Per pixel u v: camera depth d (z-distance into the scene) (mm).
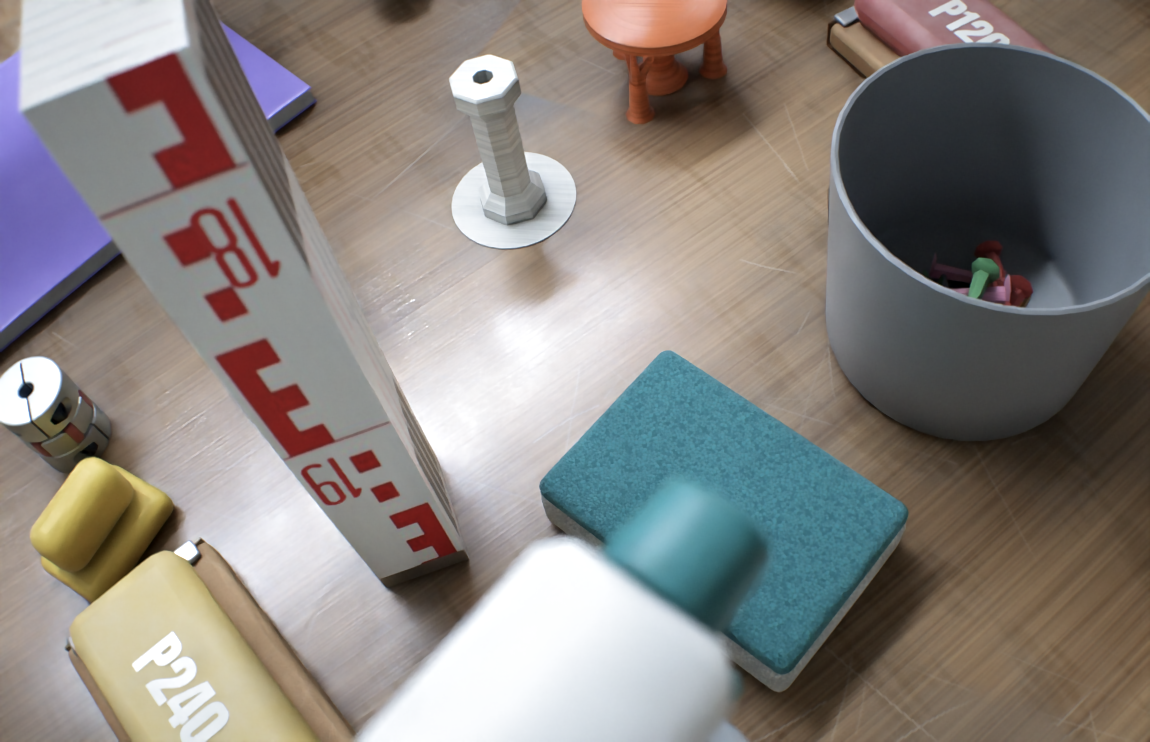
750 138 439
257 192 192
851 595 317
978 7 420
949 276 384
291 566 362
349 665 341
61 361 420
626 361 389
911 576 336
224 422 395
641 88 435
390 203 442
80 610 361
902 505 319
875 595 334
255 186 190
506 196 420
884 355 333
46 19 170
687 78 459
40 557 373
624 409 346
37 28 169
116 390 409
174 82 165
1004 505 344
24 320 427
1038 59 329
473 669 95
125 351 418
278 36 509
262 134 214
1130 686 308
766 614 306
